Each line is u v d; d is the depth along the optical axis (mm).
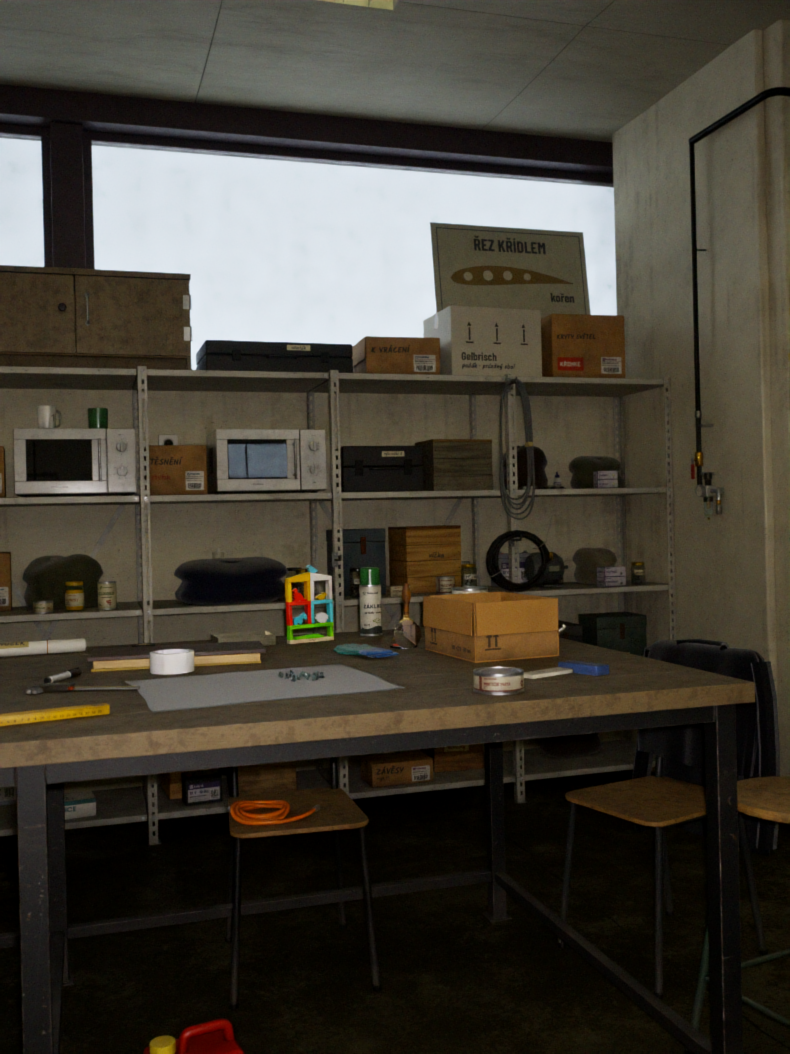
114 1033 2525
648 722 1987
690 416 4570
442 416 4907
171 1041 2040
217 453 4154
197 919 2915
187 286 4128
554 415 5080
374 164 5057
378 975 2725
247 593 4175
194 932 3139
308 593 2866
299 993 2716
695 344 4402
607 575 4631
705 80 4402
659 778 3105
